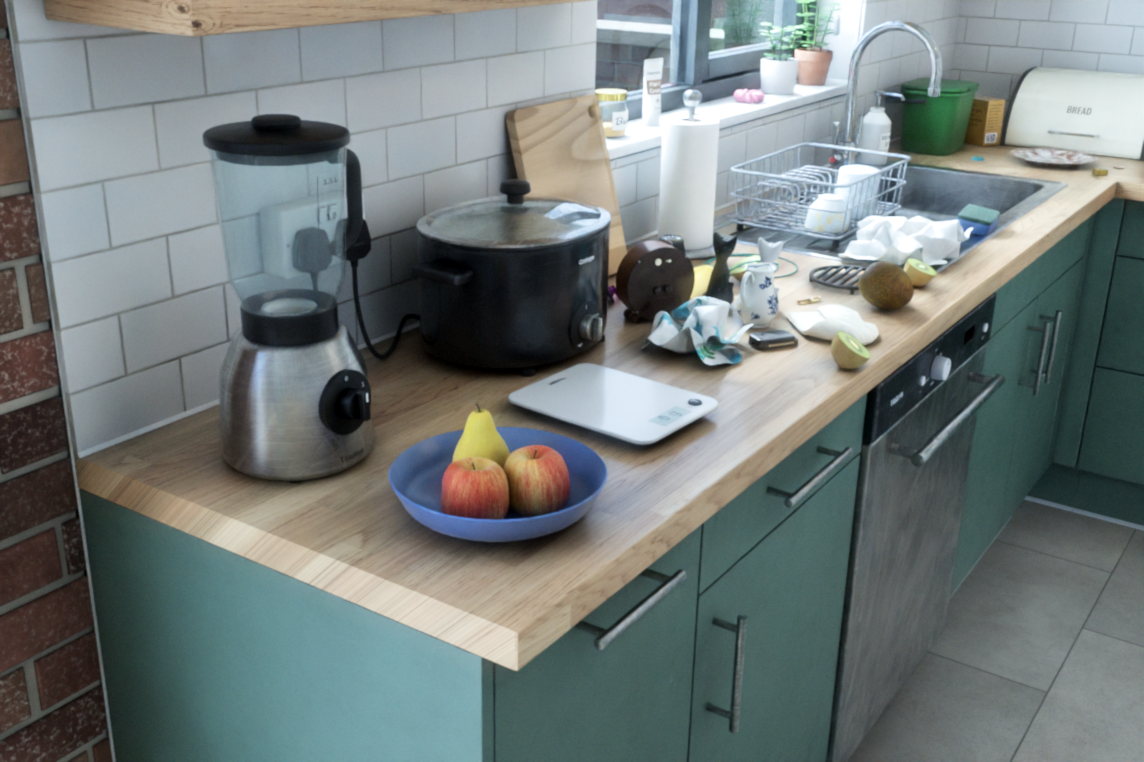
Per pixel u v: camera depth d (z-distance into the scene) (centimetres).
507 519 115.9
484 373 165.4
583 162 203.1
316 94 156.4
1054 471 330.9
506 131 191.1
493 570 116.7
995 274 216.7
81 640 145.9
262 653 129.5
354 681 122.0
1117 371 307.9
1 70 122.5
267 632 127.9
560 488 124.1
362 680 121.2
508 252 157.6
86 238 133.3
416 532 123.4
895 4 316.0
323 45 155.6
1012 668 262.3
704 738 160.1
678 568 141.8
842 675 203.4
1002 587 293.5
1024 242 236.1
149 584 137.9
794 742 192.3
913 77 339.2
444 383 161.7
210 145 122.7
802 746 196.2
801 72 295.3
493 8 147.3
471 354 162.8
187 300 146.4
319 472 132.7
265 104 149.8
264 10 118.6
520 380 163.2
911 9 326.3
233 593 129.3
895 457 200.3
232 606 130.1
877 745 237.3
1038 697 252.9
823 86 295.1
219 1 114.1
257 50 147.1
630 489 133.4
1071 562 305.5
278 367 129.2
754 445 145.0
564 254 161.1
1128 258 298.7
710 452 142.9
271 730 132.7
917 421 206.4
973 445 247.9
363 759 124.8
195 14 112.2
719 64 273.2
